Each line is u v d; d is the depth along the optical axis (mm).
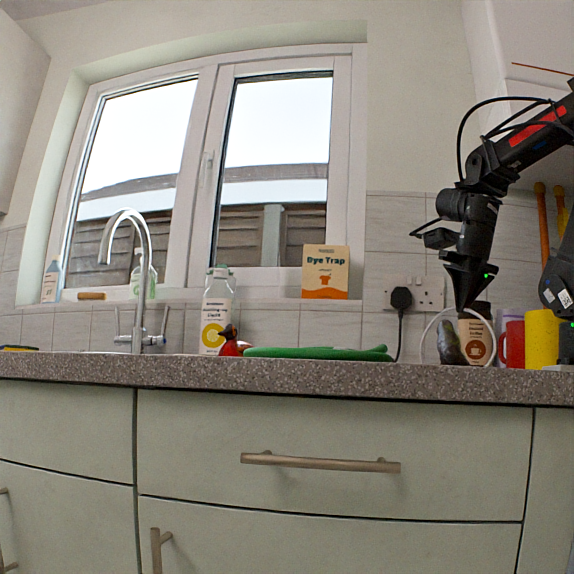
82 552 545
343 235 1229
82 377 522
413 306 1052
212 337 1027
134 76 1307
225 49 1244
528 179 963
